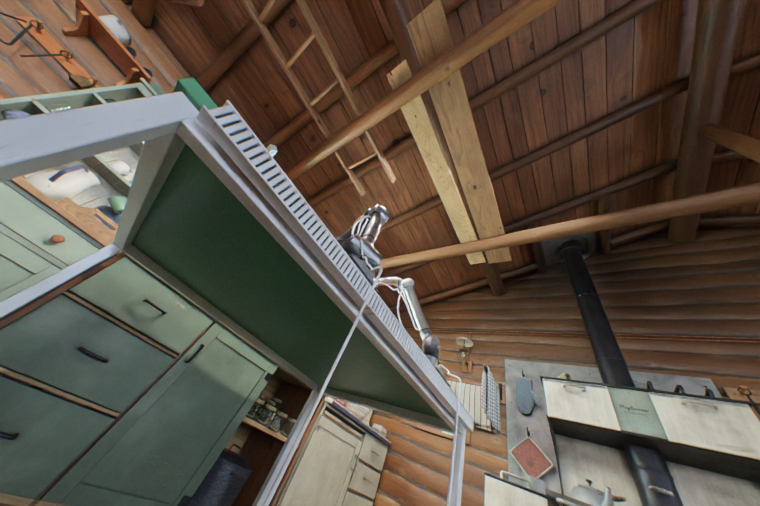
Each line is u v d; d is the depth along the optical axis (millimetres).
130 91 1400
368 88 1858
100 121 248
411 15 1593
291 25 1681
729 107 1638
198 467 1038
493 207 1724
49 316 794
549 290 2455
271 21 1638
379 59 1681
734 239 1947
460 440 835
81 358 832
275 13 1599
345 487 1637
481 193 1686
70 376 807
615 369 1524
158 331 1005
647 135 1866
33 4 1272
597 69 1665
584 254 2509
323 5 1606
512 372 2019
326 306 611
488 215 1781
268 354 1208
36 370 757
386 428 2242
